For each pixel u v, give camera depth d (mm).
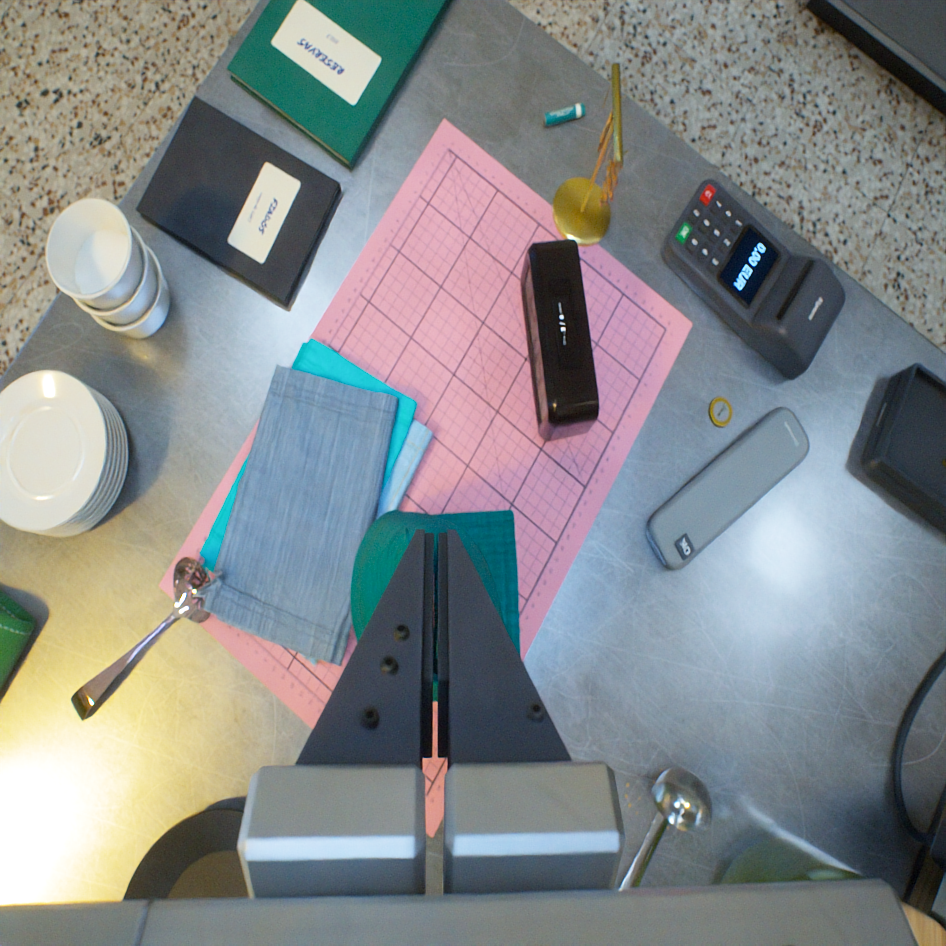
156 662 602
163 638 605
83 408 585
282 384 633
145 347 646
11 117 1593
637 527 644
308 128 675
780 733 621
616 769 609
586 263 680
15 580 606
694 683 624
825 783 616
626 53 1708
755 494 634
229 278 661
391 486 625
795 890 93
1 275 1532
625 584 635
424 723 130
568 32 1708
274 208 662
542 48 720
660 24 1727
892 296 1642
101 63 1627
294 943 86
